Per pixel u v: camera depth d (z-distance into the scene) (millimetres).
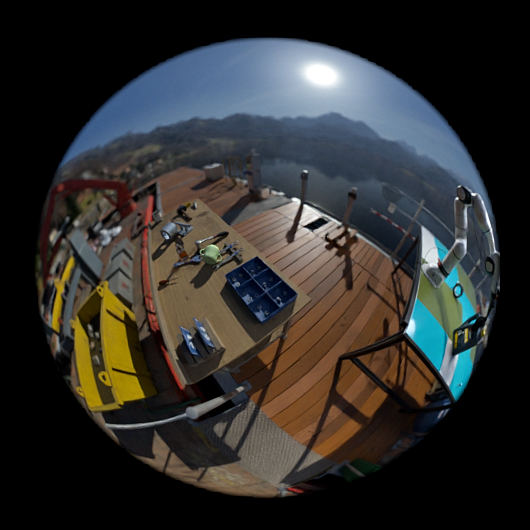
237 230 2348
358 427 519
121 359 596
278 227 2355
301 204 2912
